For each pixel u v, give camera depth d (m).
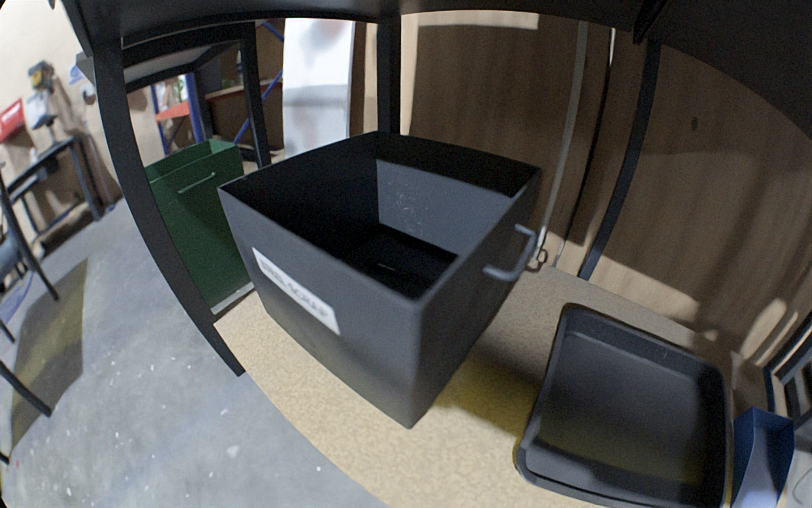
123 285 0.714
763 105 0.182
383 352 0.221
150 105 1.528
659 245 0.551
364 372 0.282
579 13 0.235
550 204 0.612
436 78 0.720
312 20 0.756
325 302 0.242
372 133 0.527
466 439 0.307
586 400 0.330
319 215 0.500
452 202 0.512
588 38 0.428
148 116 1.561
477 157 0.435
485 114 0.694
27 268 0.648
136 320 0.599
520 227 0.324
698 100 0.329
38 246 0.826
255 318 0.460
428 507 0.233
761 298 0.330
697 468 0.170
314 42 0.798
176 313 0.652
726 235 0.395
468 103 0.706
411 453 0.293
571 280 0.558
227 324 0.442
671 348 0.331
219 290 0.693
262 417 0.459
